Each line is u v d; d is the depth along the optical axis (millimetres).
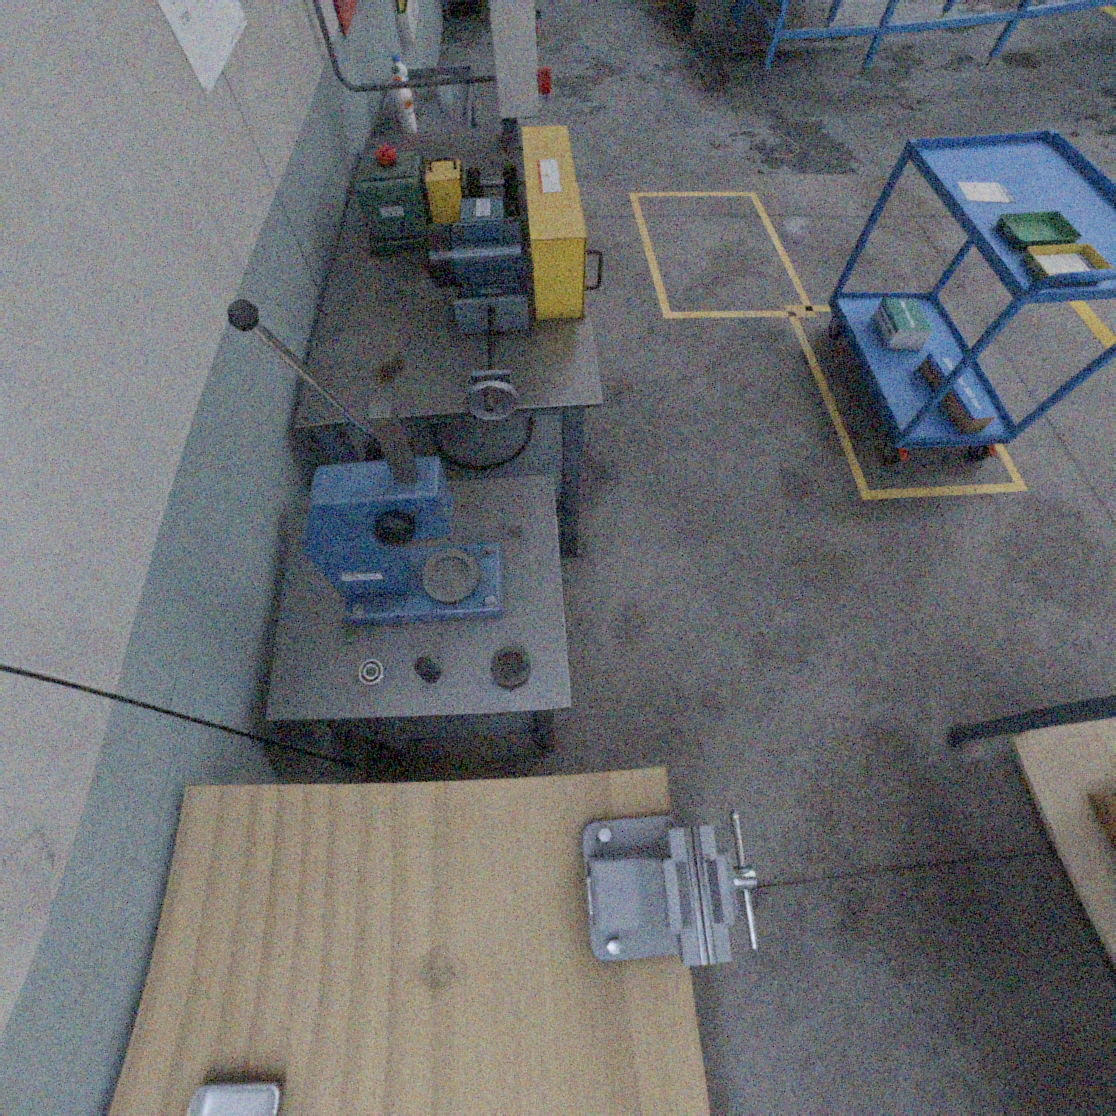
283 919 663
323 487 712
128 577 692
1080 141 3151
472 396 1096
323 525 751
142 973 654
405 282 1404
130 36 740
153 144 768
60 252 603
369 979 632
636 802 727
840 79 3613
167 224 794
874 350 2100
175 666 776
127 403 704
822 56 3792
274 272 1164
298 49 1315
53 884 548
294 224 1271
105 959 604
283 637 1008
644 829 698
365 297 1381
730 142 3190
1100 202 1521
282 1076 590
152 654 728
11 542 528
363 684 967
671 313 2436
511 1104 576
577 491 1559
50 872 546
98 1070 594
